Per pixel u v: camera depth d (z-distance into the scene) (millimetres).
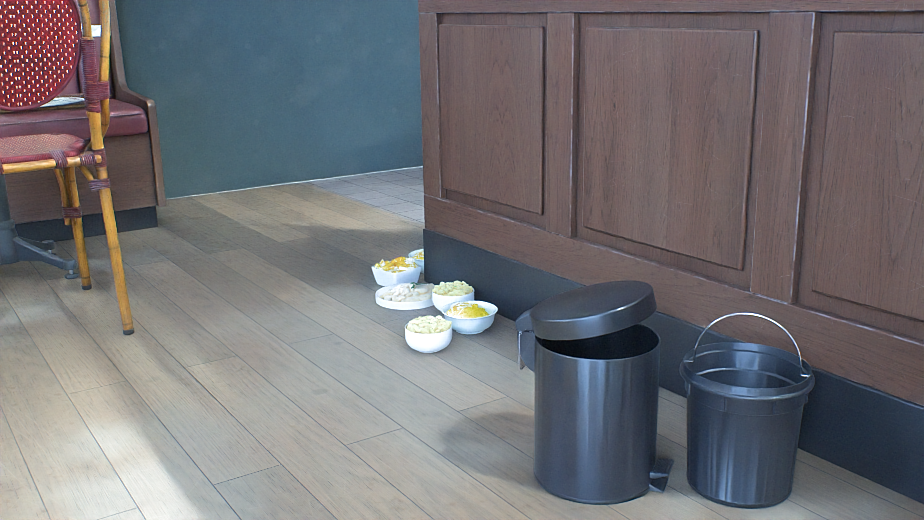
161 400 1908
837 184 1517
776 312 1653
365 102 4355
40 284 2732
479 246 2427
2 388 1983
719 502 1476
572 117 2036
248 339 2250
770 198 1624
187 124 3910
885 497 1490
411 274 2640
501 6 2180
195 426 1787
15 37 2020
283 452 1676
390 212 3597
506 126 2255
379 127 4425
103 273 2835
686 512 1457
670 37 1767
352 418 1809
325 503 1502
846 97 1478
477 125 2358
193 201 3867
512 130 2237
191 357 2140
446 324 2136
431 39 2459
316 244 3134
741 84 1646
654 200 1874
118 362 2118
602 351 1627
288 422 1797
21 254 2789
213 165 4011
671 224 1845
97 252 3081
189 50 3849
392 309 2452
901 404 1469
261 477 1589
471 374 2013
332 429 1764
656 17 1805
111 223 2251
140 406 1881
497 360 2090
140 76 3762
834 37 1478
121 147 3239
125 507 1501
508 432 1739
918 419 1449
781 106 1574
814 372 1598
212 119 3965
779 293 1641
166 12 3765
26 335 2305
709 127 1723
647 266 1910
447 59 2424
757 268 1673
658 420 1777
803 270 1614
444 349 2162
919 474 1463
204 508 1493
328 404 1875
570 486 1488
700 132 1743
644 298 1434
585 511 1465
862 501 1479
